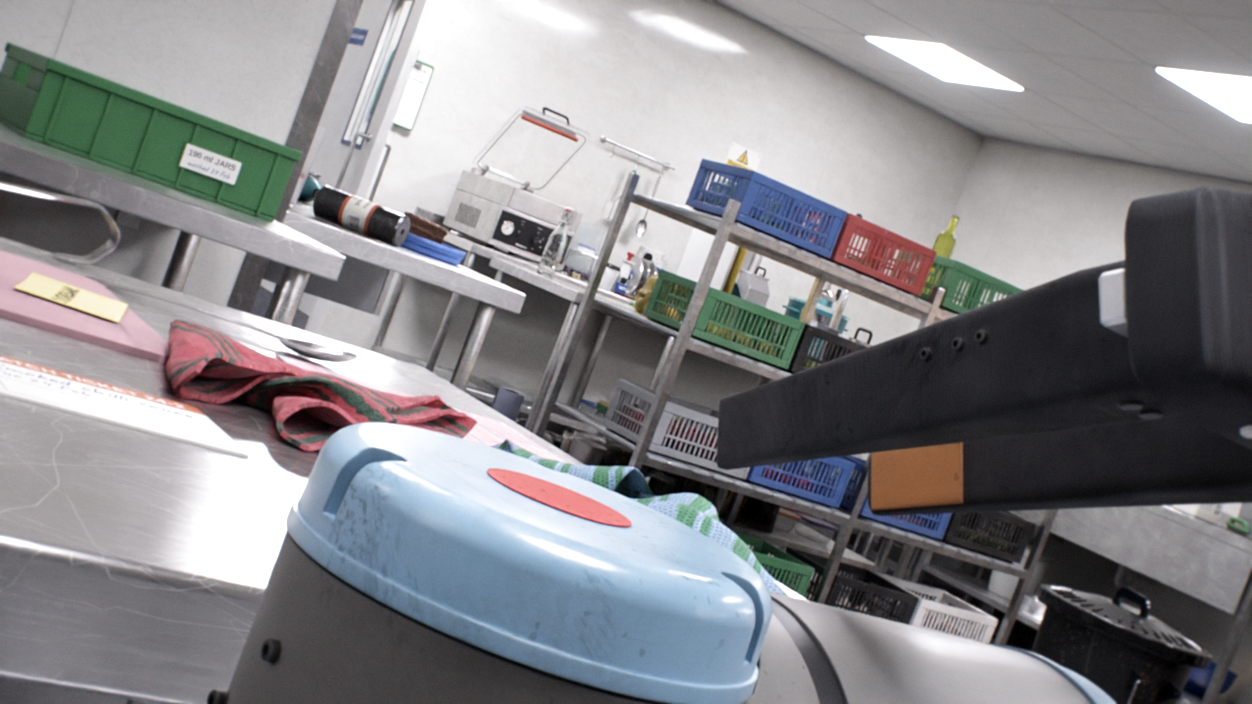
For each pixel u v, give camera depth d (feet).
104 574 1.499
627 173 27.362
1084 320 0.997
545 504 0.953
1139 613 14.951
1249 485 1.177
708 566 0.951
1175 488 1.215
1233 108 21.103
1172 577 22.398
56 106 7.770
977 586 25.891
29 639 1.479
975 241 30.340
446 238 24.459
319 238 10.743
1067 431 1.289
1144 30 19.041
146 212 7.360
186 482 1.916
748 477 17.392
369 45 22.699
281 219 9.895
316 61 9.769
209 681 1.574
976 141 30.874
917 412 1.106
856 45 26.642
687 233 28.220
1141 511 23.104
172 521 1.715
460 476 0.939
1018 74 24.136
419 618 0.858
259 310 23.348
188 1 9.330
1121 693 14.497
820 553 21.050
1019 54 22.786
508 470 1.024
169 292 3.726
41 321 2.591
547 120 24.884
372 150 21.617
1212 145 23.957
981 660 1.205
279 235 7.688
